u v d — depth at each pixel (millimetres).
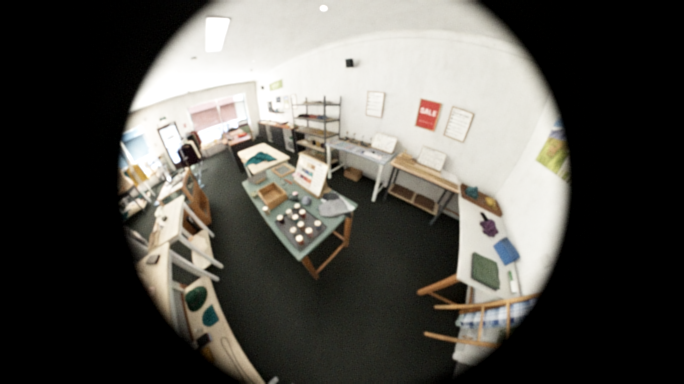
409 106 1801
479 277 549
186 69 1079
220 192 2338
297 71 2825
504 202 1083
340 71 2178
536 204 524
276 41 1472
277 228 901
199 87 2501
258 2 474
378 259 1522
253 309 856
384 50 1496
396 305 1026
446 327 695
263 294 1028
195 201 1324
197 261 925
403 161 1998
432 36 959
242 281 1081
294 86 3189
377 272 1377
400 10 693
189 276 843
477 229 956
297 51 2143
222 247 1368
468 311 679
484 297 664
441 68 1178
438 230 1857
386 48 1457
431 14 603
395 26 1044
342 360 570
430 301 996
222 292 885
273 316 854
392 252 1599
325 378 411
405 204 2385
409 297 1083
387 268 1414
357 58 1831
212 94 3333
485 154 1310
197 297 579
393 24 1006
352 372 469
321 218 1017
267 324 767
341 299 1109
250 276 1162
